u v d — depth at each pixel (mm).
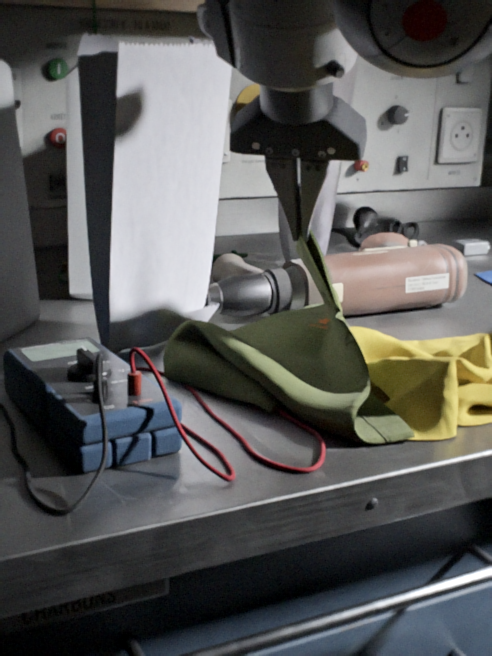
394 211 1468
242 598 655
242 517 573
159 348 851
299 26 583
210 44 805
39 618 580
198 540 563
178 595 628
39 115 1064
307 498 593
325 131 664
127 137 752
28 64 1041
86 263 983
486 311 1010
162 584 616
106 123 767
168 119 784
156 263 817
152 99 764
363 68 1244
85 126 761
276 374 718
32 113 1060
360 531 689
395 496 629
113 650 616
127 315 818
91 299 994
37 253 1195
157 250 813
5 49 1025
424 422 687
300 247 764
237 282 911
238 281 912
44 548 517
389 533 704
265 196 1234
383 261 959
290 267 950
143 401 624
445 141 1333
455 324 958
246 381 732
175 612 631
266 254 1236
